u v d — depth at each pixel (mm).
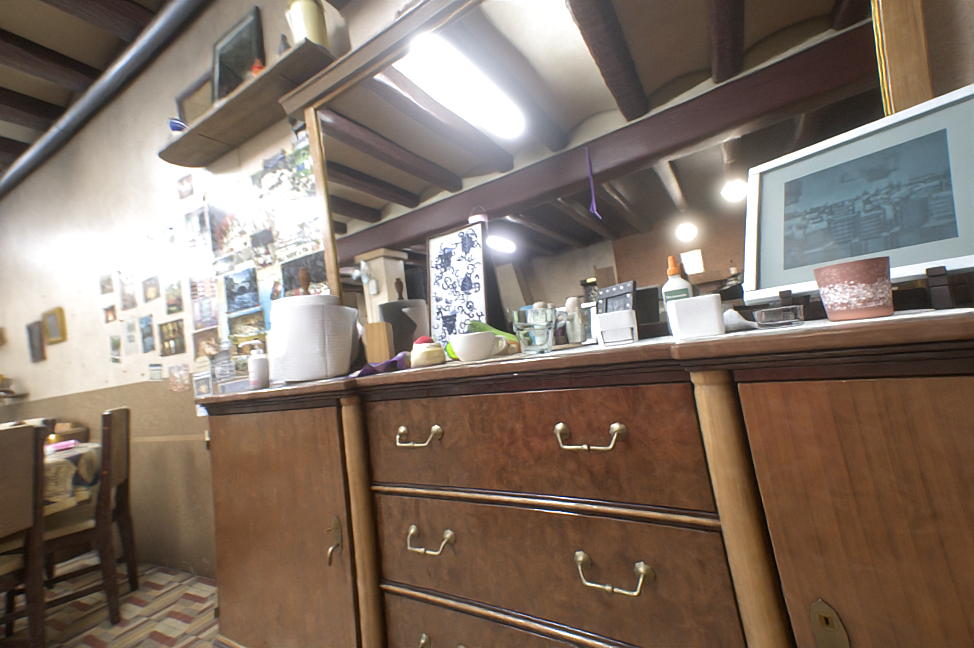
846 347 481
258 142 1980
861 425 492
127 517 2309
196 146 2028
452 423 841
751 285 800
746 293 801
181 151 2059
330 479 985
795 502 526
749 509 555
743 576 560
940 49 834
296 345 1263
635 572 659
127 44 2585
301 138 1816
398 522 924
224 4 2065
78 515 2053
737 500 558
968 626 462
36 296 3543
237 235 2096
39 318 3525
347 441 956
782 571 538
